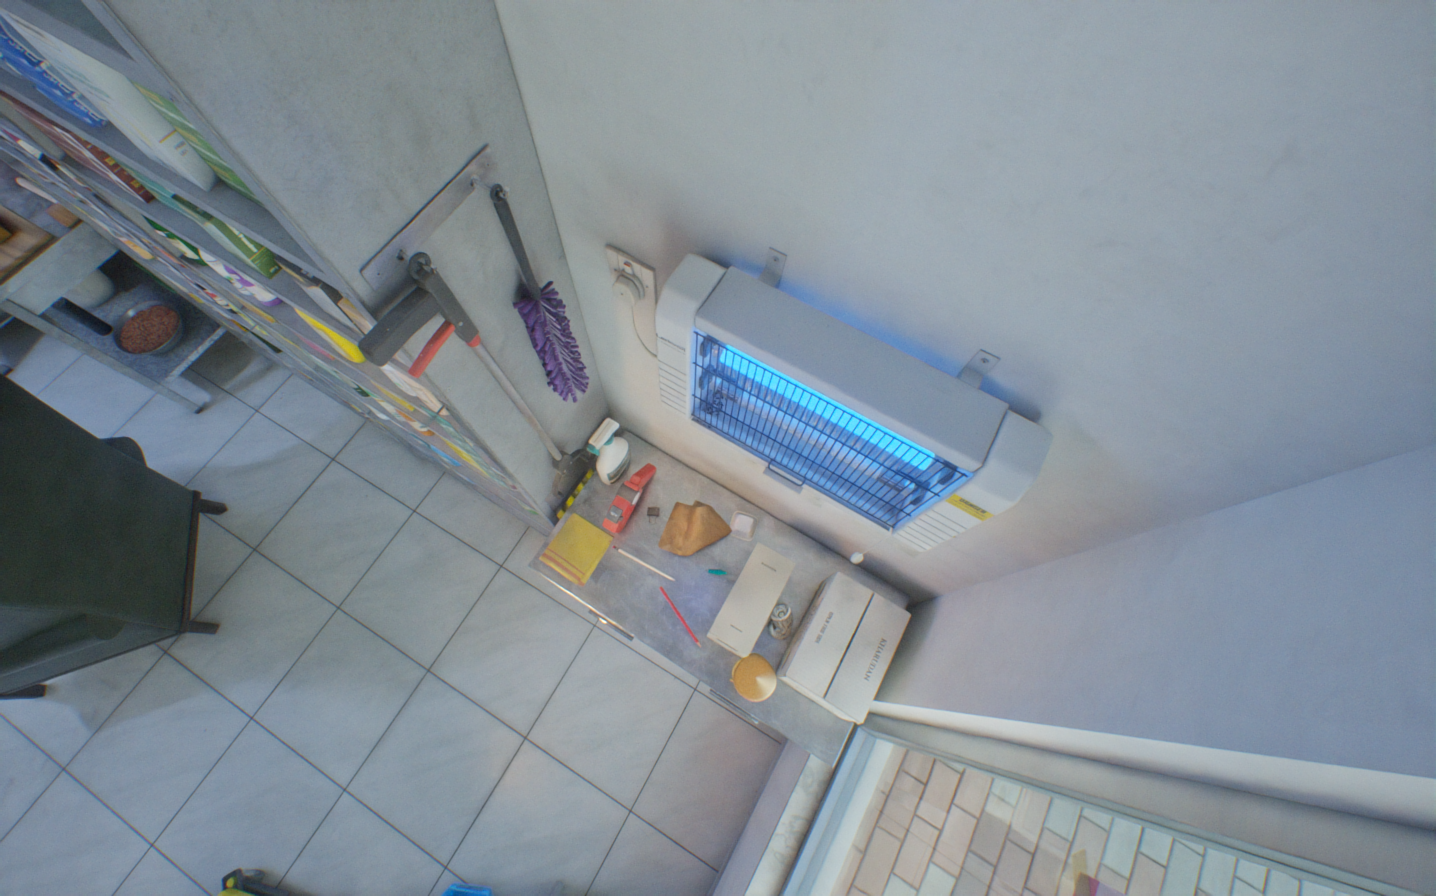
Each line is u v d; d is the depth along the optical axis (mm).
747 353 699
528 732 2084
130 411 2541
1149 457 637
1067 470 730
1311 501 538
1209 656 553
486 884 1914
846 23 441
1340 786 428
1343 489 514
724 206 676
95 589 1679
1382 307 403
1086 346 563
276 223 665
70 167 1037
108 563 1740
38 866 1922
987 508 669
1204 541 640
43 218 1864
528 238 855
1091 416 634
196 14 400
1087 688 692
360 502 2397
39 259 1814
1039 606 899
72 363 2628
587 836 1967
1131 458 653
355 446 2489
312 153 516
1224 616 561
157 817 1976
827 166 555
